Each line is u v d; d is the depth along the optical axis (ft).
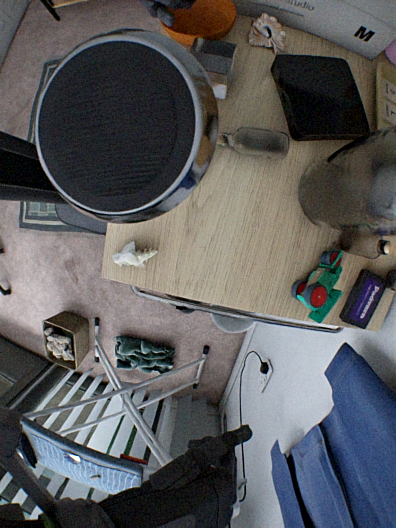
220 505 0.252
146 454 3.163
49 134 0.189
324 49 0.719
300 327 1.313
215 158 0.907
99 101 0.171
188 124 0.190
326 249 0.964
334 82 0.692
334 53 0.718
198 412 4.099
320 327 1.318
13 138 1.442
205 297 1.049
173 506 0.225
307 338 2.002
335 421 1.037
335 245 0.956
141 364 4.188
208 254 1.004
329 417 1.121
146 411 3.884
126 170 0.215
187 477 0.287
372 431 0.676
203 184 0.939
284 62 0.693
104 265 1.045
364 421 0.759
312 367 1.746
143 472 1.642
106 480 1.619
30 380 3.850
